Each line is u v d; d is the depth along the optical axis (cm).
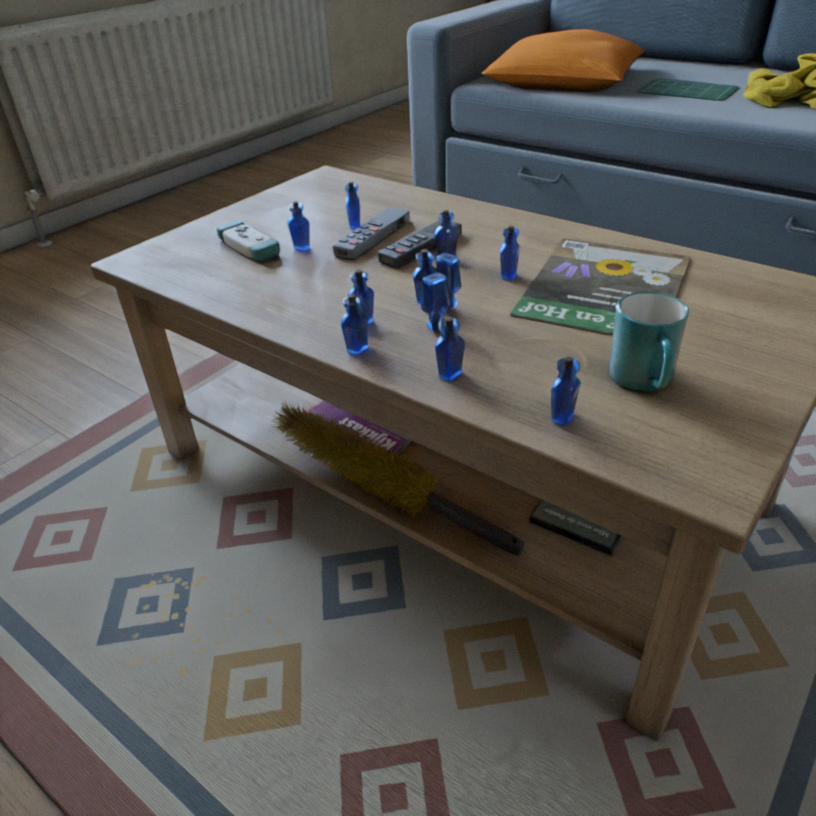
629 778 92.1
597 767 93.4
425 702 101.7
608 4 227.1
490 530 107.8
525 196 213.8
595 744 95.8
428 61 212.6
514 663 106.1
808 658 104.7
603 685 102.6
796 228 169.5
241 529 130.5
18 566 125.6
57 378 174.9
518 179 212.3
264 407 139.6
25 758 97.6
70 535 131.1
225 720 100.8
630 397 85.7
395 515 114.6
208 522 132.3
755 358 91.2
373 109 359.2
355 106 348.2
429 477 114.0
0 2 214.4
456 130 221.2
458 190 227.6
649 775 92.3
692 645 85.9
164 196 274.5
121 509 136.0
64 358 182.3
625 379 86.2
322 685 104.6
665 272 110.5
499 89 208.1
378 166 292.0
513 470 89.7
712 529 69.2
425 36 209.3
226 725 100.2
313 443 121.1
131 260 123.4
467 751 95.8
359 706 101.7
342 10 322.4
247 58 274.6
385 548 125.3
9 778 96.2
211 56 262.2
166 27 245.1
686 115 179.5
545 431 81.3
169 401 138.5
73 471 145.5
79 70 226.2
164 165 277.0
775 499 125.9
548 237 123.7
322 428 121.2
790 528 125.0
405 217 130.2
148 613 116.3
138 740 99.0
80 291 212.4
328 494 136.9
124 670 108.0
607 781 91.9
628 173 191.2
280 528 130.2
